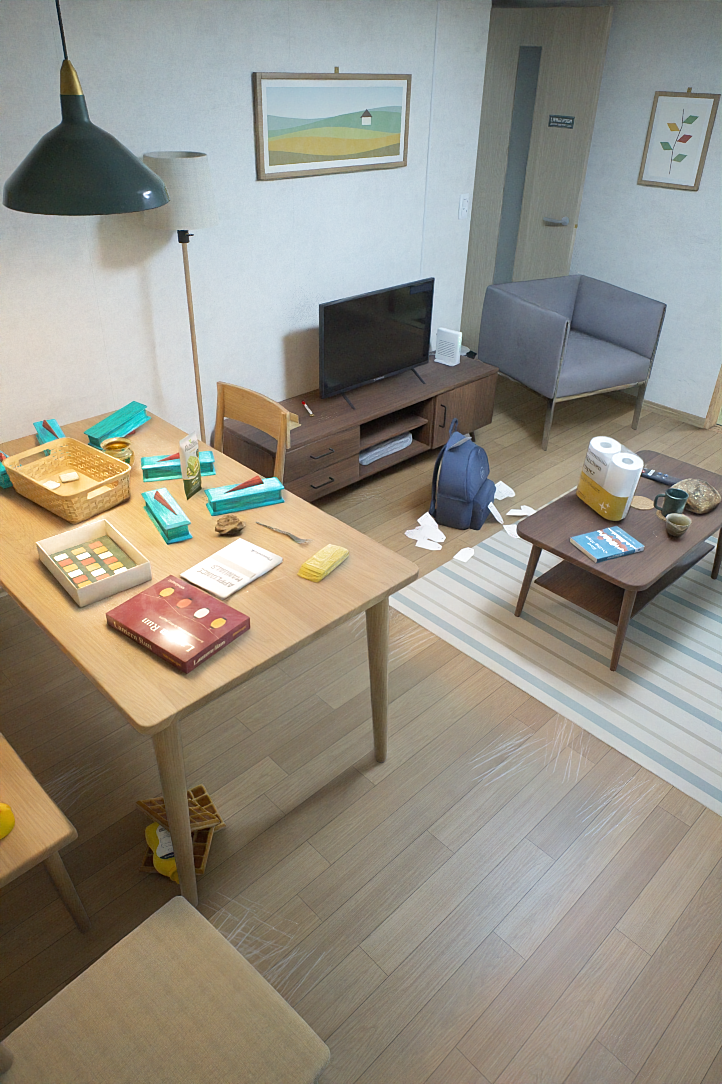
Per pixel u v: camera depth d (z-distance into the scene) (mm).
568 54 4061
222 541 1997
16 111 2295
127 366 2903
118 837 2049
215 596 1797
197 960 1340
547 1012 1702
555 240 4505
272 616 1739
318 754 2307
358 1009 1697
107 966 1329
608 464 2667
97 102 2445
